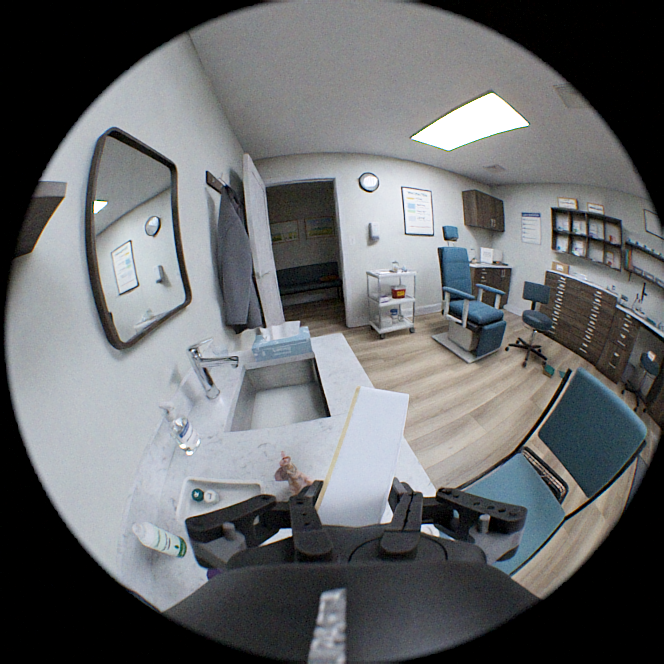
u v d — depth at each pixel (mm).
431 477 813
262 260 1571
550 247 1649
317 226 3642
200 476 272
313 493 92
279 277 3785
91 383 136
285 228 3505
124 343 237
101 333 184
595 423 159
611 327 650
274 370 745
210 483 253
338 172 1920
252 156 1510
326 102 800
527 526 172
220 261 859
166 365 414
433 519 63
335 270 4011
